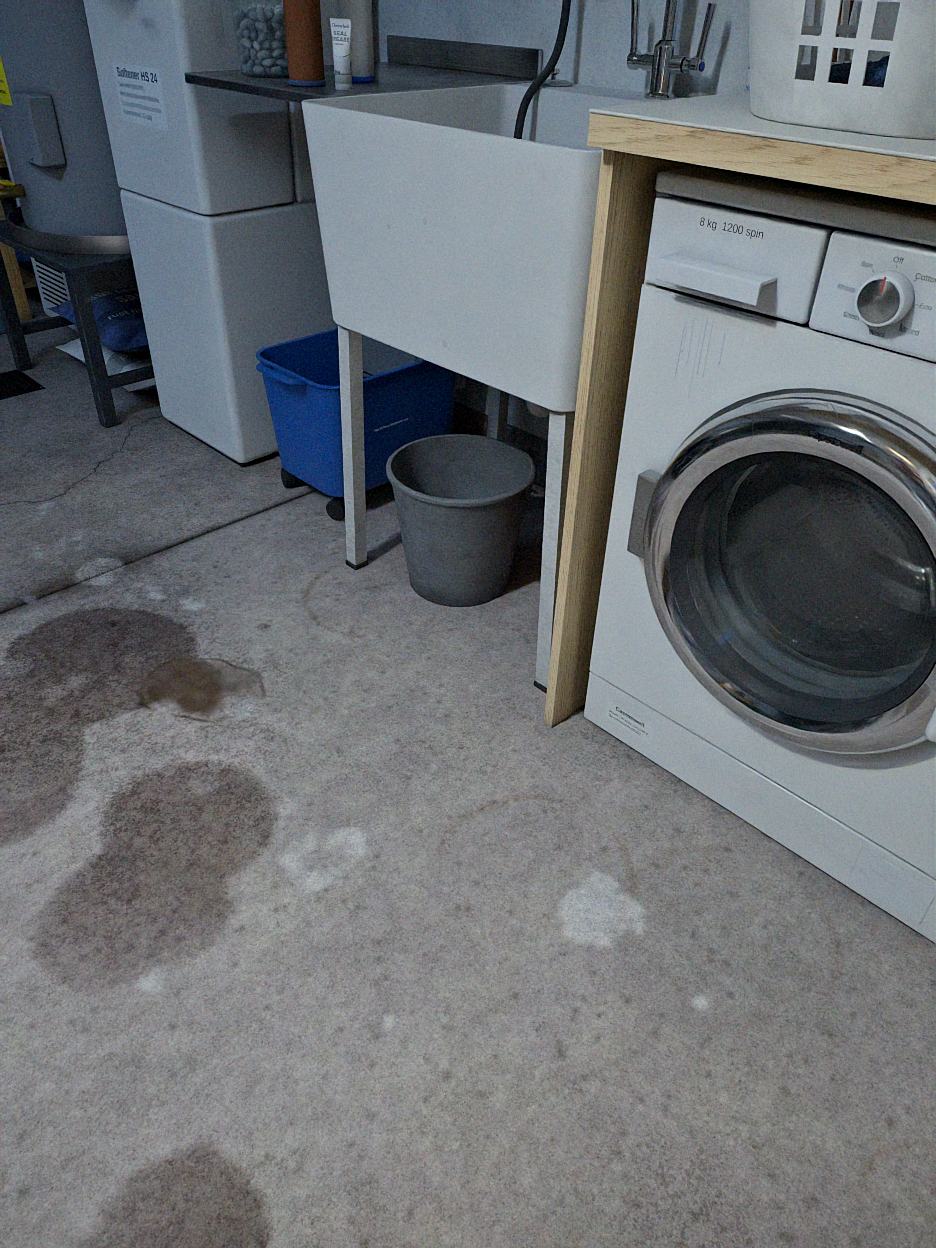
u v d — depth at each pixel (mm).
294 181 1987
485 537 1660
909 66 778
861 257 878
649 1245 888
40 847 1270
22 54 2055
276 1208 908
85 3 1873
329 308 2193
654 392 1124
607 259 1053
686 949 1160
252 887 1223
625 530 1254
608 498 1295
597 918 1195
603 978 1124
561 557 1306
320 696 1546
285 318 2117
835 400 948
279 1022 1067
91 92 2098
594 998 1101
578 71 1664
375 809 1341
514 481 1790
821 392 973
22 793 1351
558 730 1490
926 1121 991
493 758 1433
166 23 1696
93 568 1855
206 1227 893
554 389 1245
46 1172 930
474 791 1375
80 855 1260
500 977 1122
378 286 1422
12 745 1433
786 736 1134
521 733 1482
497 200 1165
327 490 1992
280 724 1486
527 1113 989
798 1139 973
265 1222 897
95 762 1407
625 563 1279
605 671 1404
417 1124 977
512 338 1258
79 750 1427
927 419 898
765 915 1204
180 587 1806
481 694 1559
